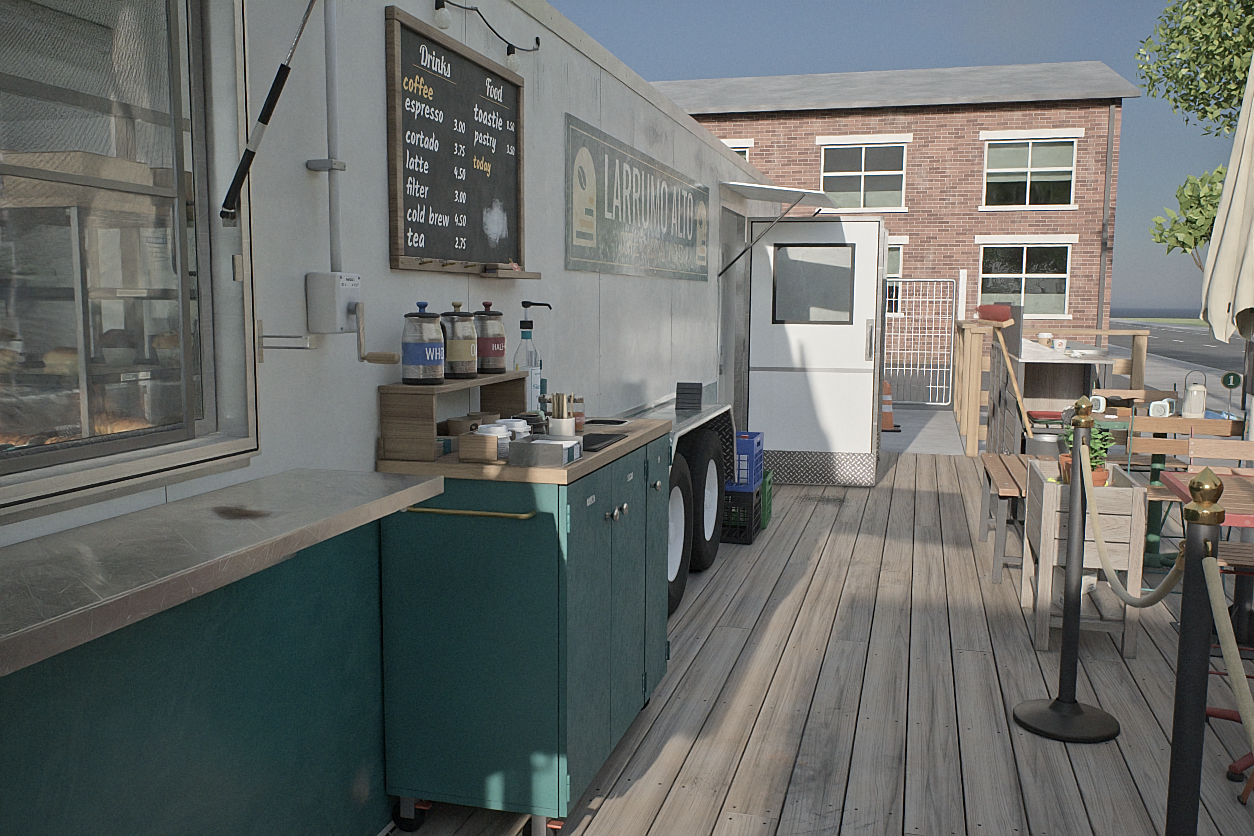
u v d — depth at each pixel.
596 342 4.028
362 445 2.356
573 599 2.371
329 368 2.212
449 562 2.388
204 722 1.860
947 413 12.123
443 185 2.668
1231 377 4.725
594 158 3.889
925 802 2.716
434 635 2.419
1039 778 2.857
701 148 5.758
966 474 7.864
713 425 5.317
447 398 2.772
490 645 2.385
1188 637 1.788
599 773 2.869
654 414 4.644
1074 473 3.125
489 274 2.872
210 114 1.829
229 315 1.863
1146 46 14.347
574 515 2.355
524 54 3.203
